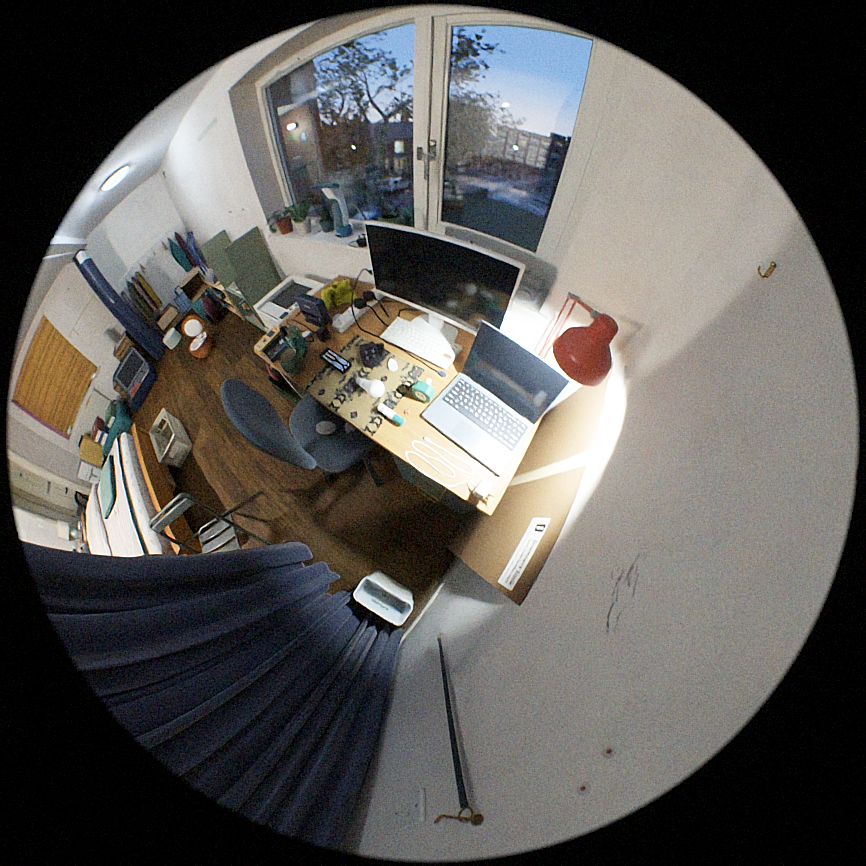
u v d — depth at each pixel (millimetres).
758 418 93
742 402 123
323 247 962
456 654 466
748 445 104
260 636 480
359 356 870
